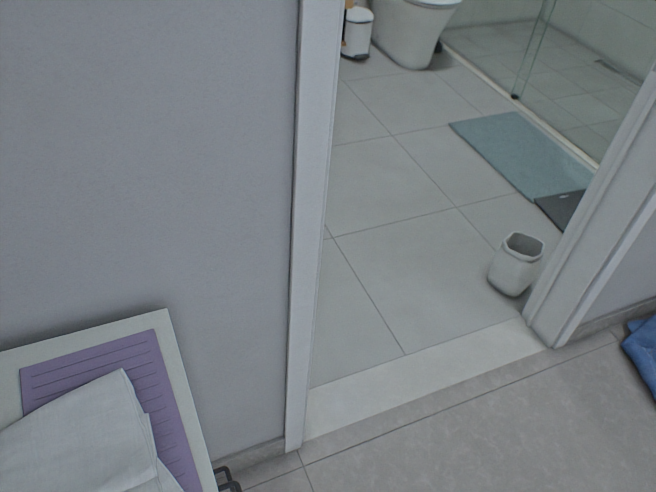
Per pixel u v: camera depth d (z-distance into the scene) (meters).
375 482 1.437
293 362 1.163
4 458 0.645
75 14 0.544
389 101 2.951
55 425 0.669
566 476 1.492
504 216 2.304
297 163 0.785
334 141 2.618
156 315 0.845
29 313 0.783
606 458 1.541
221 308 0.957
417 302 1.910
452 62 3.381
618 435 1.597
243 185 0.786
